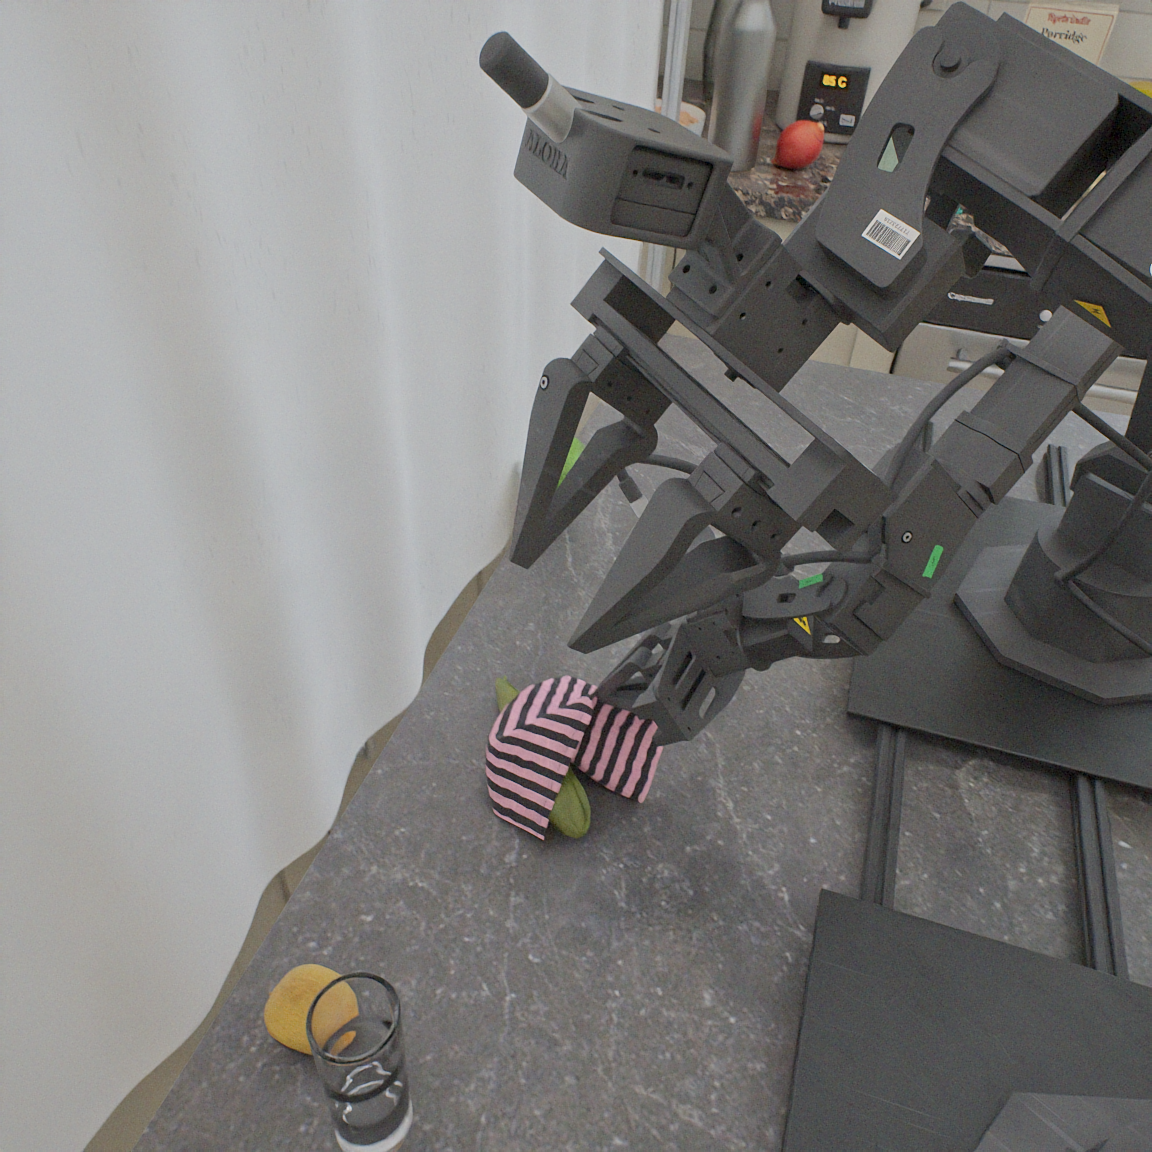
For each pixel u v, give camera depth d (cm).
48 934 48.1
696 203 27.0
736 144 160.5
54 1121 53.4
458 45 66.7
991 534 101.5
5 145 35.1
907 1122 57.4
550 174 26.4
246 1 45.8
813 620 66.4
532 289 96.5
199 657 54.4
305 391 58.3
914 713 81.8
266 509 54.7
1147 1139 49.6
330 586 67.3
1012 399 59.6
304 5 49.0
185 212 43.4
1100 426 67.3
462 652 88.3
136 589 47.0
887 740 80.2
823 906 67.6
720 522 31.0
